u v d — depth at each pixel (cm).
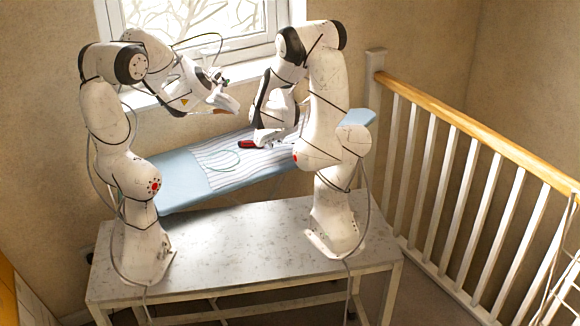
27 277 183.0
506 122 265.4
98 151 115.4
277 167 173.4
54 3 137.0
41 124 155.7
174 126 188.0
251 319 217.5
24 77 143.7
